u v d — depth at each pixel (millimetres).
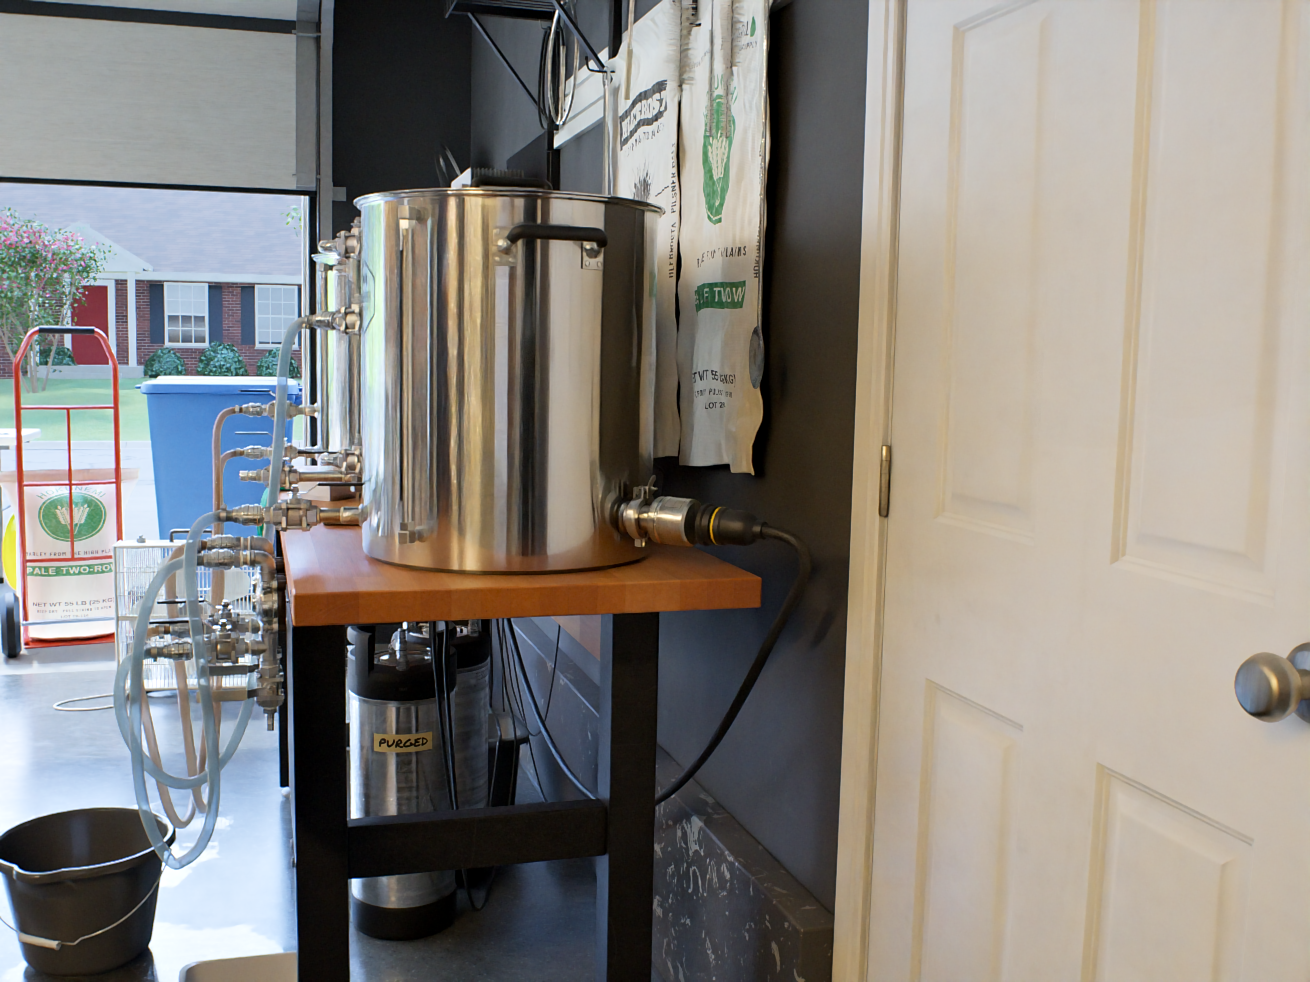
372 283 1834
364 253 1863
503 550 1779
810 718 1944
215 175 4558
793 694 2005
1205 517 1125
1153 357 1188
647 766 2000
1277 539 1054
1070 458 1312
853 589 1757
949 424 1560
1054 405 1337
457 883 2851
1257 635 1064
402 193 1756
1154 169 1193
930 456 1587
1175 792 1164
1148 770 1200
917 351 1614
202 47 4471
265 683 2038
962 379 1514
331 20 4491
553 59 3272
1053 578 1343
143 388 5734
